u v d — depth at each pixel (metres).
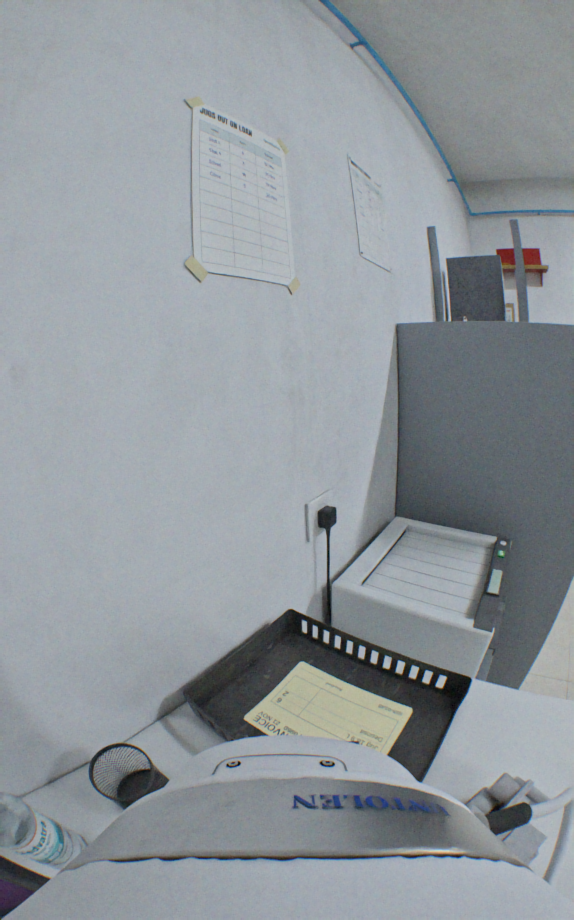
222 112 0.341
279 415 0.537
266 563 0.554
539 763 0.213
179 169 0.323
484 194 1.995
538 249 1.874
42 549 0.272
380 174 0.776
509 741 0.270
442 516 0.930
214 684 0.431
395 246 0.870
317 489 0.651
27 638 0.251
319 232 0.567
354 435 0.748
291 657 0.516
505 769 0.229
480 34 0.481
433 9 0.421
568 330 0.582
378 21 0.575
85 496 0.308
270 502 0.544
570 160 1.203
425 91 1.039
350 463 0.748
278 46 0.381
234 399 0.459
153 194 0.308
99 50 0.170
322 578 0.716
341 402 0.686
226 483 0.464
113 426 0.327
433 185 1.297
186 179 0.335
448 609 0.564
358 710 0.391
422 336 0.848
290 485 0.581
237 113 0.364
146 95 0.249
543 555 0.731
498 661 0.859
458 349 0.791
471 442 0.828
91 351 0.296
